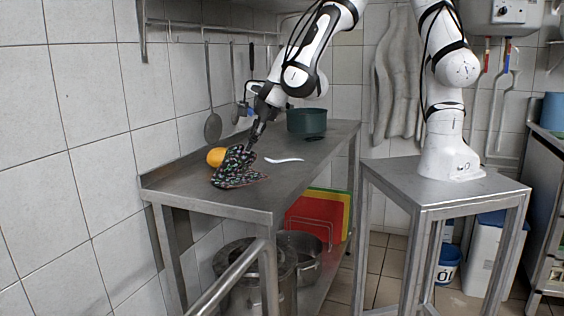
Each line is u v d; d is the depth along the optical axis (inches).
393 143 82.08
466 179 36.90
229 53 52.47
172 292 41.84
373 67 75.69
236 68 54.97
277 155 47.41
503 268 37.09
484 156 73.95
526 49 63.62
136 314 38.47
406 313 35.87
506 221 36.29
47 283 27.48
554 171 50.50
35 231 26.29
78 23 28.07
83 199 30.78
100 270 33.22
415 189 35.25
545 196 53.36
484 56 59.77
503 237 36.86
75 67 28.49
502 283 38.25
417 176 38.97
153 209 38.03
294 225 76.39
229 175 39.03
